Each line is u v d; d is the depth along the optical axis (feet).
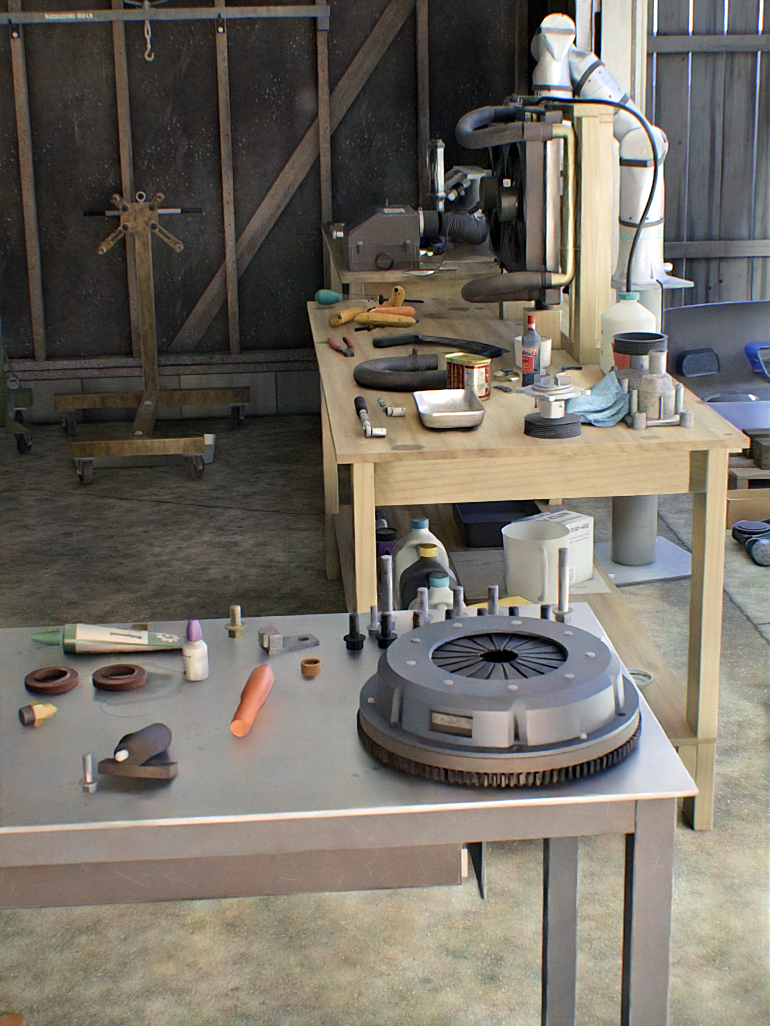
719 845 10.074
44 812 4.516
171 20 20.968
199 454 18.791
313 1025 8.290
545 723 4.625
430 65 21.391
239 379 22.069
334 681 5.421
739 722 11.900
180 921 9.318
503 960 8.852
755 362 22.607
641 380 9.876
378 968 8.800
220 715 5.160
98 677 5.415
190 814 4.490
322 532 16.815
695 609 10.007
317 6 20.496
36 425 21.961
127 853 4.540
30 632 5.936
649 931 4.747
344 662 5.587
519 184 12.151
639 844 4.663
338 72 21.326
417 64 21.241
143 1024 8.322
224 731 5.038
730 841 10.122
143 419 19.725
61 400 21.224
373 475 9.445
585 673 4.784
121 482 18.939
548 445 9.380
